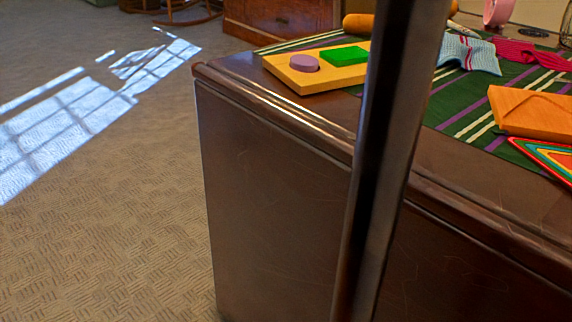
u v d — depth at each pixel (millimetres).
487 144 568
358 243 247
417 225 507
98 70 2653
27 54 2837
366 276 260
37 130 1999
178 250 1386
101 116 2143
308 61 724
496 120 619
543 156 536
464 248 467
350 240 250
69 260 1331
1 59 2742
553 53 883
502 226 431
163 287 1258
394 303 594
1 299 1199
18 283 1248
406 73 183
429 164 522
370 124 204
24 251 1355
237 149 766
